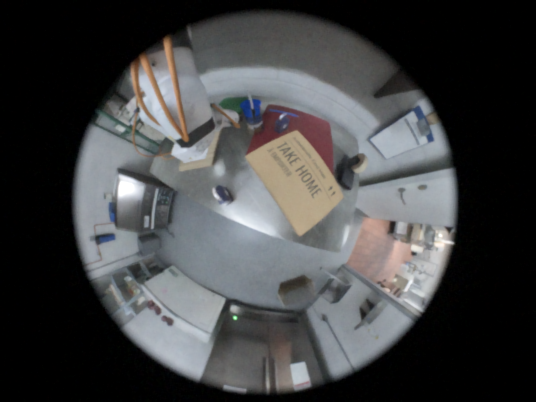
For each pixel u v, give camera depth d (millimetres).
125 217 328
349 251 1172
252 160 283
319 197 281
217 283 1147
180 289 747
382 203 465
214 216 1189
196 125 91
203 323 430
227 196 277
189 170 321
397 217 406
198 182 319
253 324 647
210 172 320
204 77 186
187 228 1179
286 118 263
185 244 1169
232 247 1176
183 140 94
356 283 666
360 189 582
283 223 315
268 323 715
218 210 316
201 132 108
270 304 1132
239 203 317
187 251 1164
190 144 108
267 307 1128
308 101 299
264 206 317
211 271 1156
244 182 319
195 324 359
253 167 283
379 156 307
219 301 951
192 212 1189
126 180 306
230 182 319
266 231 315
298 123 326
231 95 340
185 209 1189
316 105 302
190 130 91
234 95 340
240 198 318
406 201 207
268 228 315
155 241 1012
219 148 324
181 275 1026
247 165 321
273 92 309
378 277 1119
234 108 322
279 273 1163
